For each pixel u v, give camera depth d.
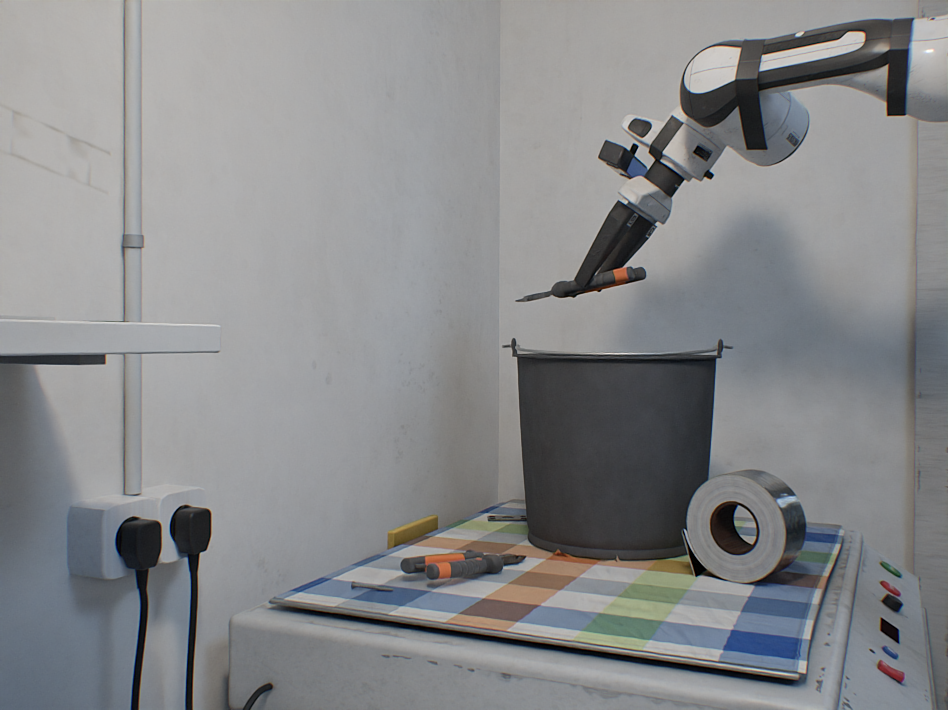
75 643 0.879
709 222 1.650
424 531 1.389
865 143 1.545
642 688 0.826
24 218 0.823
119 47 0.922
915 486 1.505
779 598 1.043
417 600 1.029
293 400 1.195
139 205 0.922
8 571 0.811
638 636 0.907
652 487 1.211
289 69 1.181
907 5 1.517
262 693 0.975
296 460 1.202
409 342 1.480
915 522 1.505
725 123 1.102
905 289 1.522
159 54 0.973
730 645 0.881
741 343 1.629
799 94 1.587
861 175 1.548
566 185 1.758
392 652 0.929
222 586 1.071
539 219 1.780
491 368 1.783
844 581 1.168
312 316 1.233
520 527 1.433
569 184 1.755
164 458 0.984
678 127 1.208
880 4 1.534
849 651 0.964
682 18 1.666
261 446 1.135
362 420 1.351
